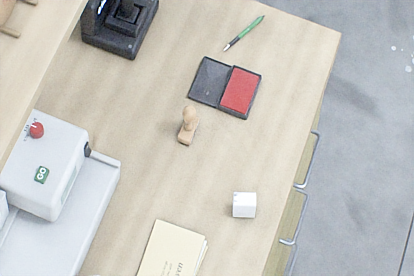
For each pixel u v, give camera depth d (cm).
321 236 320.0
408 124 343.1
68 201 212.6
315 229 321.2
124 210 216.7
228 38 241.4
